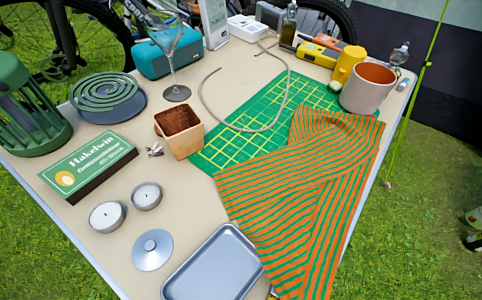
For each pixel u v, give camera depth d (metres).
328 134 0.396
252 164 0.362
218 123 0.429
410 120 1.557
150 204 0.302
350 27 1.023
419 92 1.451
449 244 1.026
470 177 1.275
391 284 0.906
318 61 0.580
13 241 0.919
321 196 0.339
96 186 0.327
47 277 0.849
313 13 2.698
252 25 0.649
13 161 0.349
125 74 0.446
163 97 0.467
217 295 0.253
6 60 0.288
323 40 0.622
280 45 0.616
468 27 1.196
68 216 0.301
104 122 0.410
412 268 0.949
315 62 0.586
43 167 0.345
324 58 0.568
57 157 0.358
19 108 0.329
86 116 0.417
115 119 0.417
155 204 0.311
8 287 0.825
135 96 0.462
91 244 0.280
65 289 0.828
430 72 1.370
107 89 0.413
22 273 0.853
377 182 1.212
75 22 2.141
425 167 1.300
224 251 0.283
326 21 2.055
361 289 0.886
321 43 0.619
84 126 0.403
